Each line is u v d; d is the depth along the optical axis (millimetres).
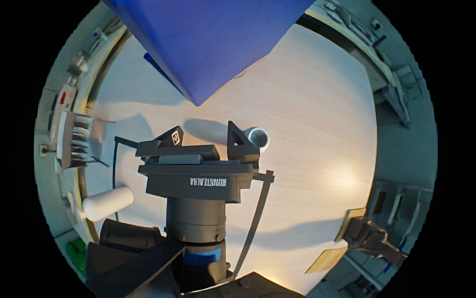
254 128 217
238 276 281
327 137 290
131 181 281
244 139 126
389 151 695
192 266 60
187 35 53
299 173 288
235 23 69
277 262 284
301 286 282
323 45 296
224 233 93
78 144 160
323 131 290
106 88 282
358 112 294
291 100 289
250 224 285
